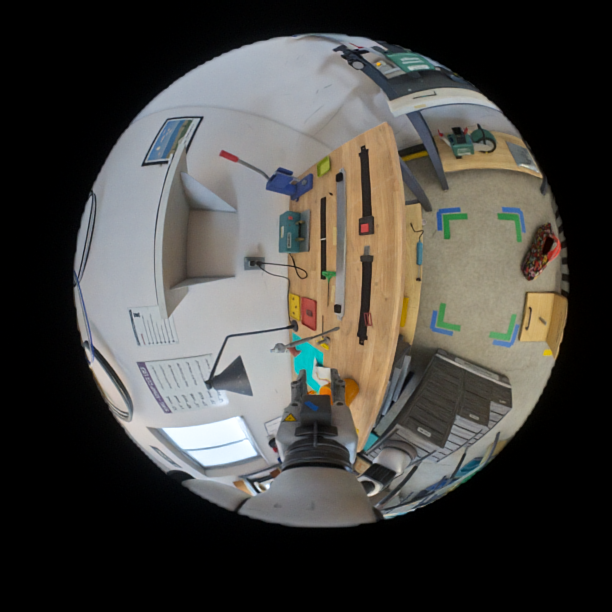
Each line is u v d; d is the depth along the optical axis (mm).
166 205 234
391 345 427
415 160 956
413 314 950
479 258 716
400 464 265
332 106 595
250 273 796
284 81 359
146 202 369
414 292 942
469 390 482
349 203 524
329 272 618
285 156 825
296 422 116
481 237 685
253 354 835
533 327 304
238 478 592
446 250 910
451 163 601
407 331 984
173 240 339
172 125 282
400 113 301
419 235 884
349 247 542
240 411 763
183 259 499
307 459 67
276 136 750
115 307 290
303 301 803
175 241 363
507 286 548
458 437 299
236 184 672
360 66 126
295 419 120
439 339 961
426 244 1029
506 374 440
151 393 371
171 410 435
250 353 822
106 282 243
